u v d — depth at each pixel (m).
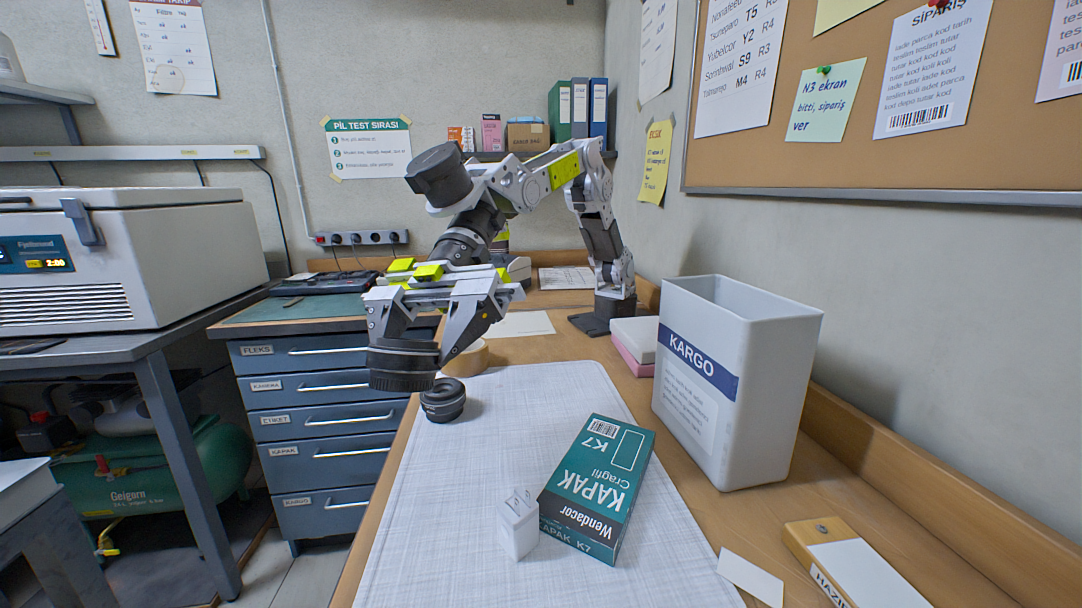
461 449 0.461
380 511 0.379
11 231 0.762
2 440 1.389
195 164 1.240
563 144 0.634
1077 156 0.255
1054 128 0.265
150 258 0.842
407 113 1.299
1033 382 0.291
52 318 0.819
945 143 0.330
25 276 0.788
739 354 0.350
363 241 1.365
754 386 0.360
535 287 1.197
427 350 0.307
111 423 1.023
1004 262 0.304
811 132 0.468
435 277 0.357
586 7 1.279
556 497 0.362
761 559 0.324
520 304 1.029
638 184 1.075
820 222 0.477
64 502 0.558
